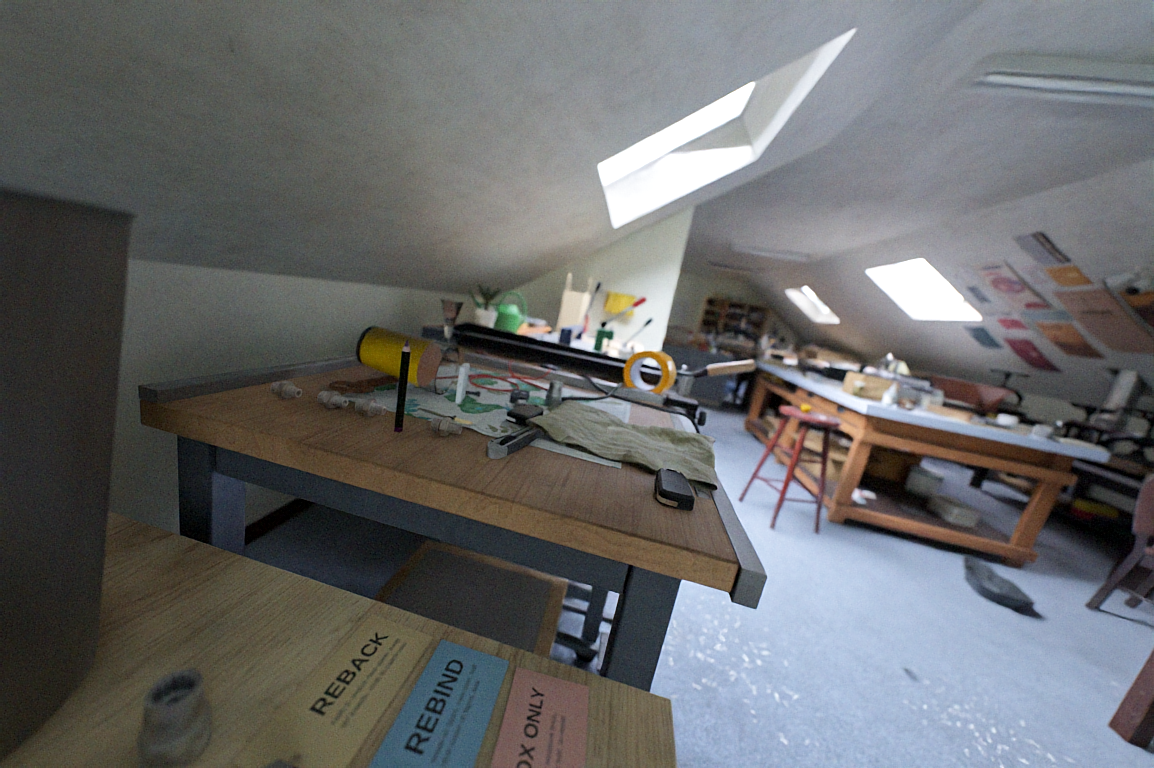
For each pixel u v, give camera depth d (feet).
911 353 22.412
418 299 7.512
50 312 0.551
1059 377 14.669
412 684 0.961
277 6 1.875
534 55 2.856
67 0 1.554
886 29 4.820
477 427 1.795
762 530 7.625
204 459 1.571
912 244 15.294
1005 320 14.460
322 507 5.854
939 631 5.639
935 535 8.082
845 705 4.180
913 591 6.515
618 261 10.717
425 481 1.291
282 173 2.969
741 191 13.889
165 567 1.162
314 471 1.373
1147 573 7.698
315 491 1.519
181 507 1.642
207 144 2.455
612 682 1.062
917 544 8.254
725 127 8.272
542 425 1.806
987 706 4.502
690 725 3.673
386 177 3.558
